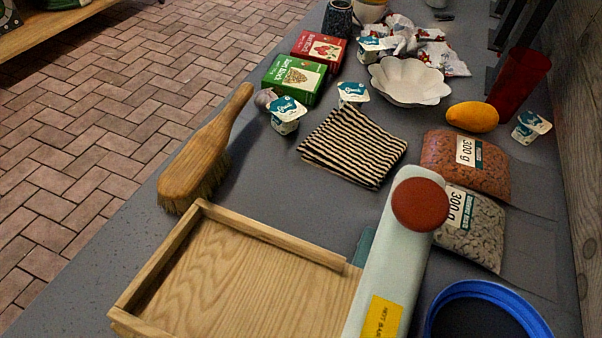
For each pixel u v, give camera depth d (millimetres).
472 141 688
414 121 778
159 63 2249
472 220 563
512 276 547
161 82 2117
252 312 416
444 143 686
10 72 2034
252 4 2936
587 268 516
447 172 641
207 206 480
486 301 512
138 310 402
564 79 825
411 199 353
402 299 333
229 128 611
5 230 1382
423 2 1232
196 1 2871
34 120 1798
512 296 497
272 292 434
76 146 1713
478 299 513
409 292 337
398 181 398
